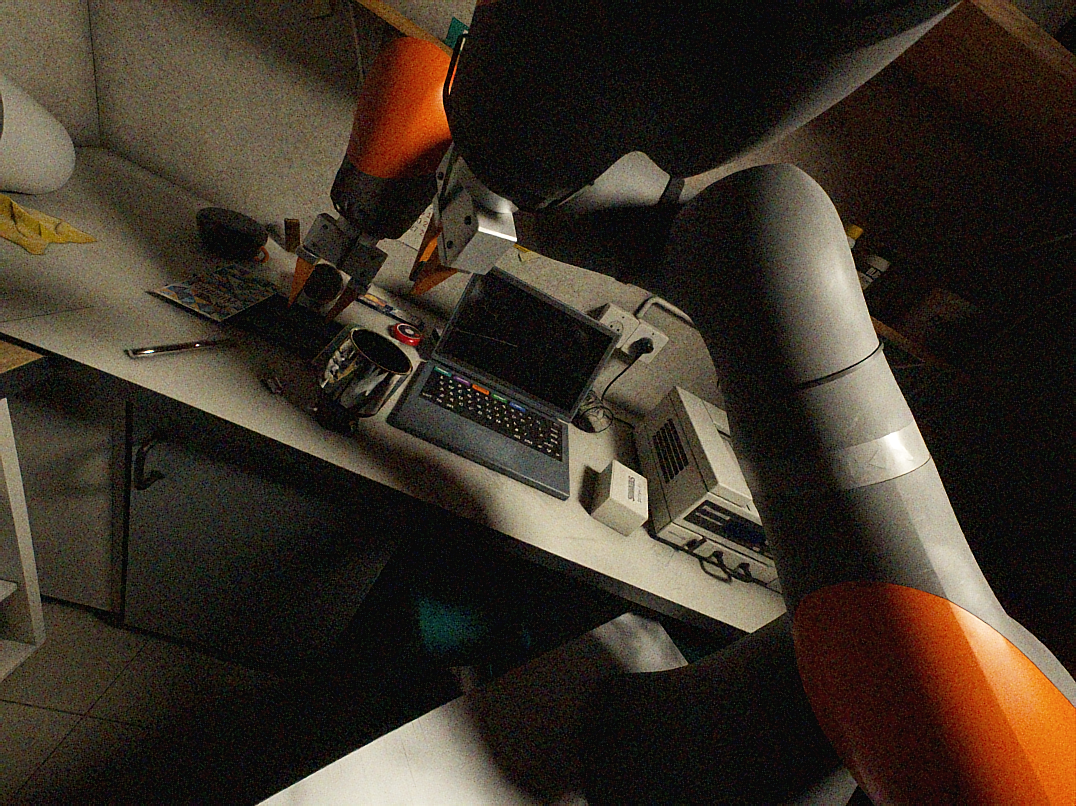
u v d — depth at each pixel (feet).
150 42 2.755
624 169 1.320
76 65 2.771
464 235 0.983
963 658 0.995
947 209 2.908
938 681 0.998
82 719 3.106
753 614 2.629
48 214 2.343
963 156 2.748
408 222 1.800
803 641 1.213
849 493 1.127
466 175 0.928
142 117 2.983
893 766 1.034
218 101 2.887
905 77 2.561
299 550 2.614
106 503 2.598
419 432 2.364
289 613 3.045
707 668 1.688
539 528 2.314
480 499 2.269
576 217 1.347
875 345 1.081
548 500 2.520
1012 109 2.366
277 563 2.711
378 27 2.591
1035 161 2.704
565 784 1.736
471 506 2.202
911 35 0.439
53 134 2.213
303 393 2.232
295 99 2.839
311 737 3.558
